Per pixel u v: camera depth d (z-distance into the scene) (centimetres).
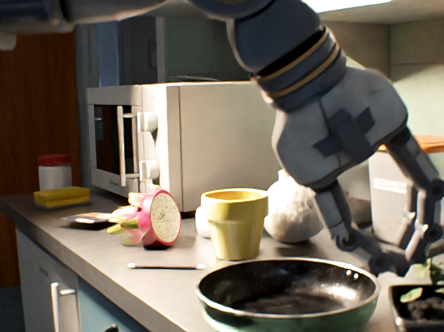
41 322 139.7
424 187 42.0
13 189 275.5
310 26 36.2
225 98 124.6
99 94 148.4
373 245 44.6
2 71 266.9
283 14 35.8
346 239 43.7
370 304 61.2
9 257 277.6
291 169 41.0
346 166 40.3
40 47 275.0
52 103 281.0
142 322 76.5
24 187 278.1
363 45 115.8
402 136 40.4
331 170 40.2
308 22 36.1
